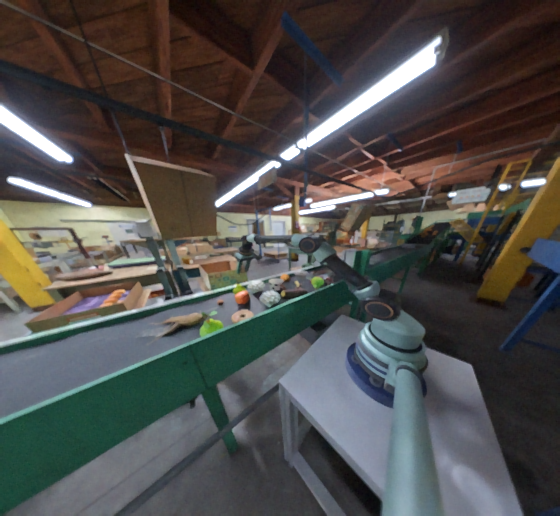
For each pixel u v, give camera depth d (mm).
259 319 474
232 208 6392
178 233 864
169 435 673
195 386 399
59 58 1012
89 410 271
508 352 1065
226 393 843
